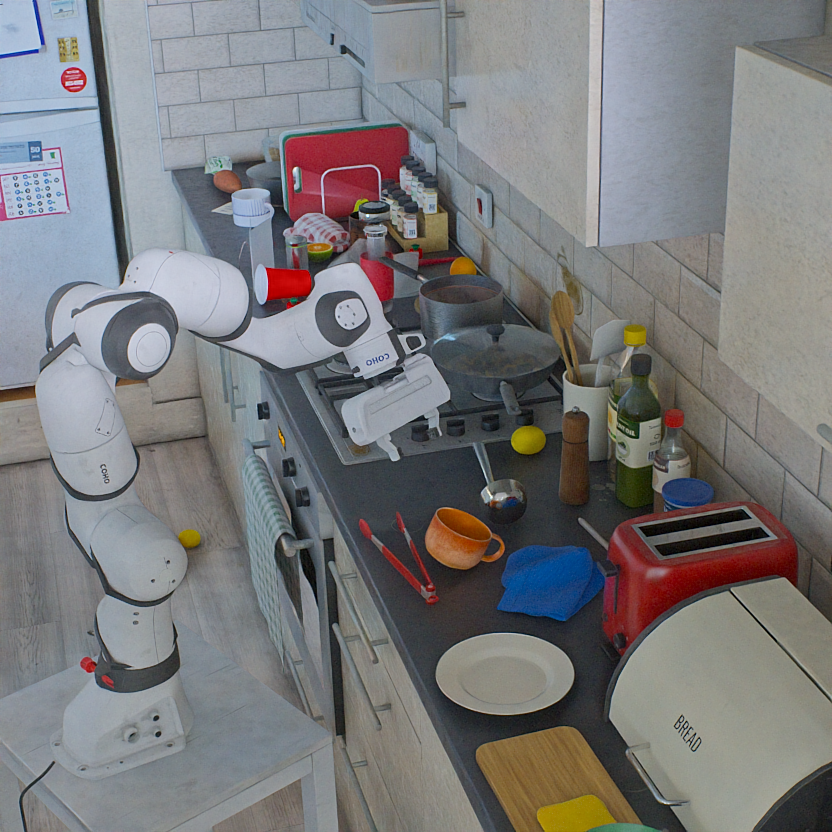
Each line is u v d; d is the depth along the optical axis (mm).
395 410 2419
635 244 2751
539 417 2954
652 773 1955
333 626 2762
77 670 2494
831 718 1789
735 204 1616
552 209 2177
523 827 1881
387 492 2711
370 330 2394
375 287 3449
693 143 2046
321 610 2962
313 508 2874
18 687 3755
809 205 1463
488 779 1975
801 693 1837
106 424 2070
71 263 4734
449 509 2486
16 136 4527
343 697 3013
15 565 4292
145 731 2278
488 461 2766
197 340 4790
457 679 2168
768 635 1948
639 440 2563
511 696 2139
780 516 2355
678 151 2045
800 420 1545
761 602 2012
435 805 2309
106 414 2068
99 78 5090
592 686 2163
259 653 3855
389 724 2578
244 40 4512
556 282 3205
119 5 4371
